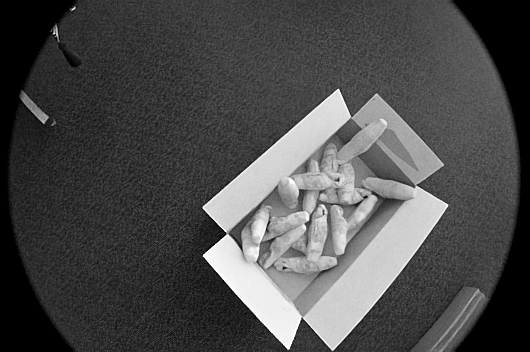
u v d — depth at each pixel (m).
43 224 0.536
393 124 0.513
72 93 0.624
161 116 0.629
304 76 0.695
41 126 0.594
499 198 0.666
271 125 0.650
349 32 0.753
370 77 0.716
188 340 0.512
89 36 0.673
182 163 0.605
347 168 0.581
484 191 0.665
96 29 0.681
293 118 0.660
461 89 0.749
